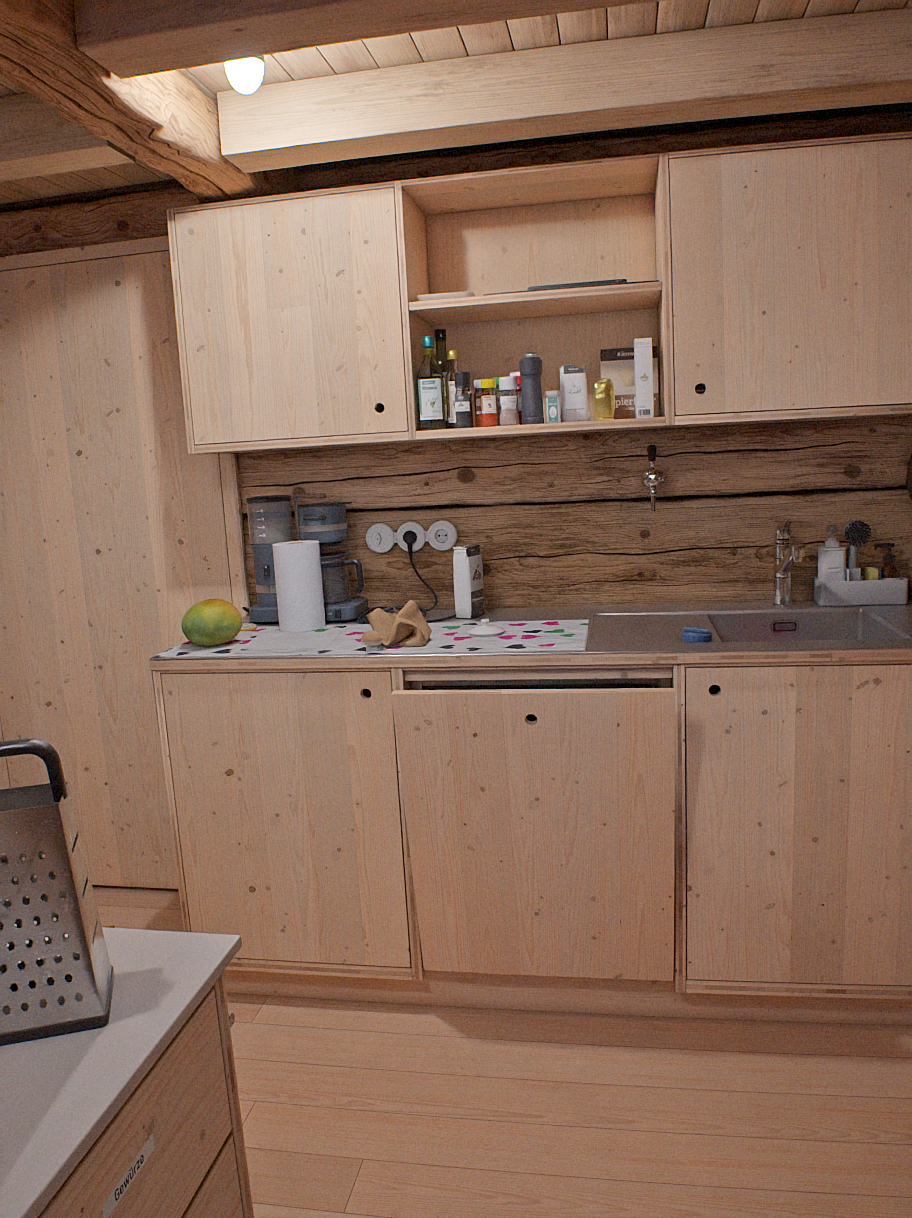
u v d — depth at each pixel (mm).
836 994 2009
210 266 2276
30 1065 659
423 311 2245
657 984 2132
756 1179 1633
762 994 2039
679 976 2066
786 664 1904
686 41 1794
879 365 2046
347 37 1481
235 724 2151
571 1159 1714
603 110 1855
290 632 2332
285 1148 1781
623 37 1817
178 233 2275
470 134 1959
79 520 2766
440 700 1921
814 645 1908
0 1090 631
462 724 1933
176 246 2283
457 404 2244
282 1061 2056
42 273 2651
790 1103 1824
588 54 1830
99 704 2864
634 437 2464
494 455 2538
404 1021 2187
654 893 2000
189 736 2178
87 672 2851
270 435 2324
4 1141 580
